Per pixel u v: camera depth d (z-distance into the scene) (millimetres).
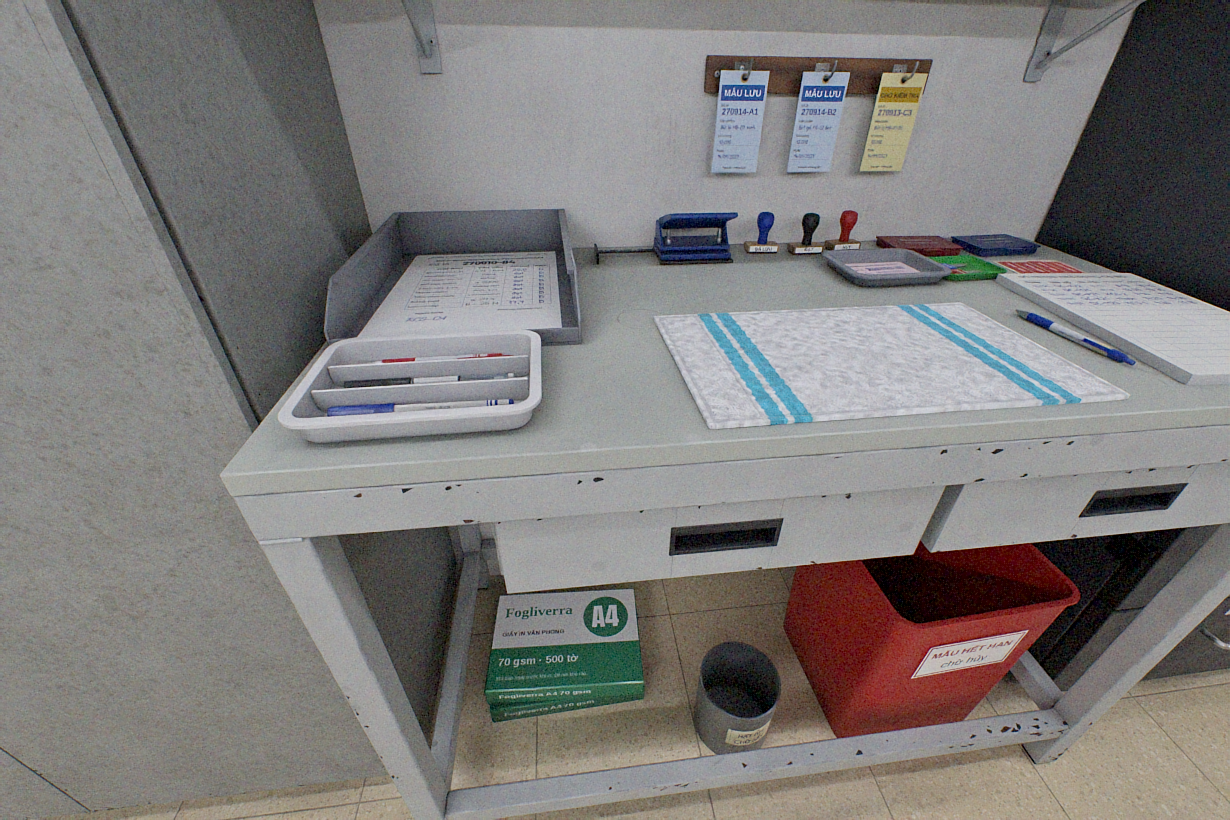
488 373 485
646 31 709
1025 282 704
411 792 692
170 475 488
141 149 362
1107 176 818
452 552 1195
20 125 329
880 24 737
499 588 1248
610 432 426
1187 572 683
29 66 314
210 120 437
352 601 496
